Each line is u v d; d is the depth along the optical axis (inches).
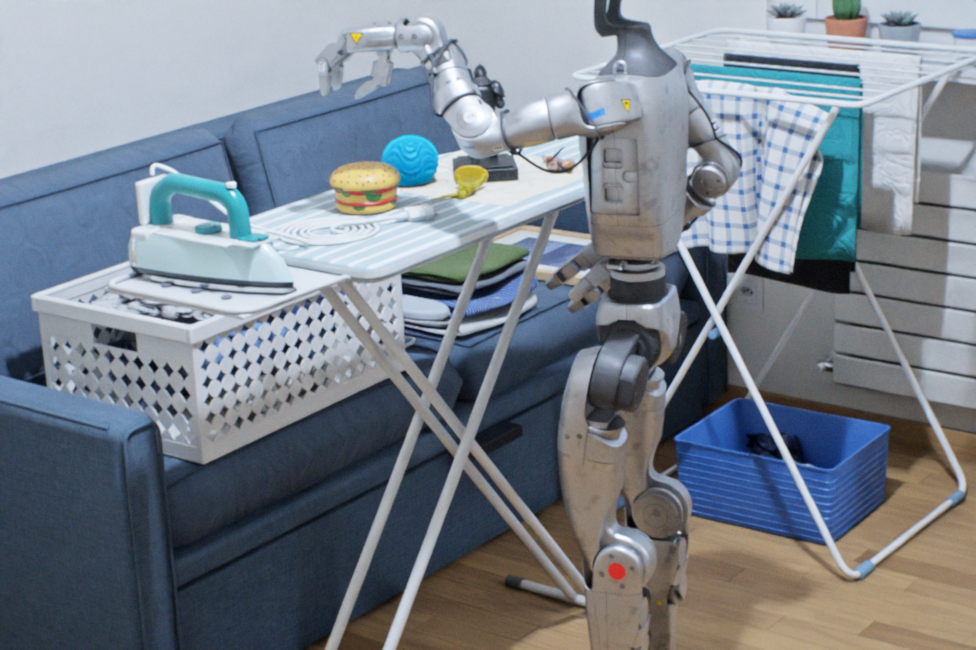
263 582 143.10
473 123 117.99
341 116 176.85
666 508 133.92
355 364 149.70
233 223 114.10
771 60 159.50
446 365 158.16
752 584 155.81
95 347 148.70
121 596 133.32
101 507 132.02
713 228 154.88
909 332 175.01
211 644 139.77
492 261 165.13
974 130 169.36
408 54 201.35
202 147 164.32
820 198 154.19
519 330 165.09
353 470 149.94
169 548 134.28
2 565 140.54
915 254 172.53
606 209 121.76
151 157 160.89
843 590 154.12
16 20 161.94
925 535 162.91
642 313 124.37
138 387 139.86
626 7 186.95
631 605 126.93
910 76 157.96
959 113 169.76
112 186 156.81
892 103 159.42
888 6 171.06
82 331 141.66
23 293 149.62
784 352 186.80
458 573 160.04
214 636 139.89
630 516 137.45
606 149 120.61
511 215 125.60
